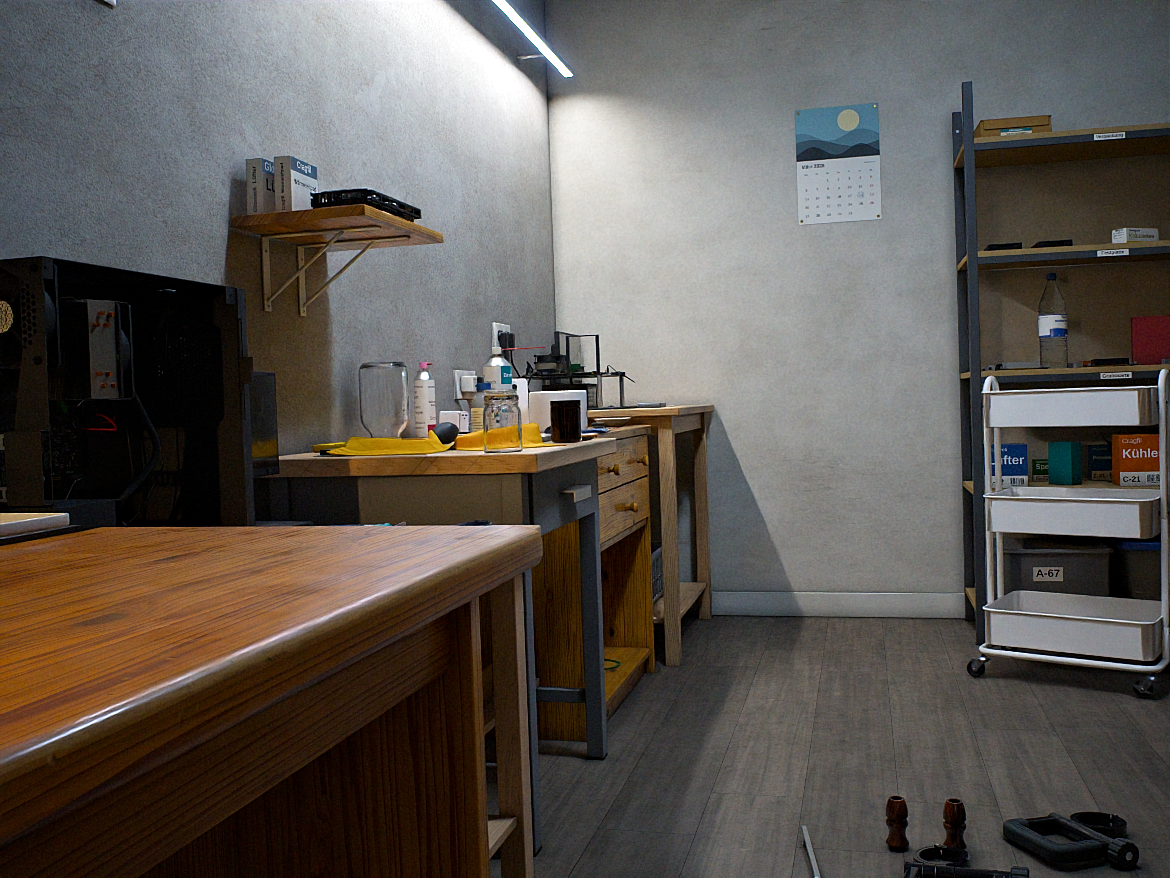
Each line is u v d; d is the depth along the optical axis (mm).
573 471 2238
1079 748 2396
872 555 3896
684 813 2115
